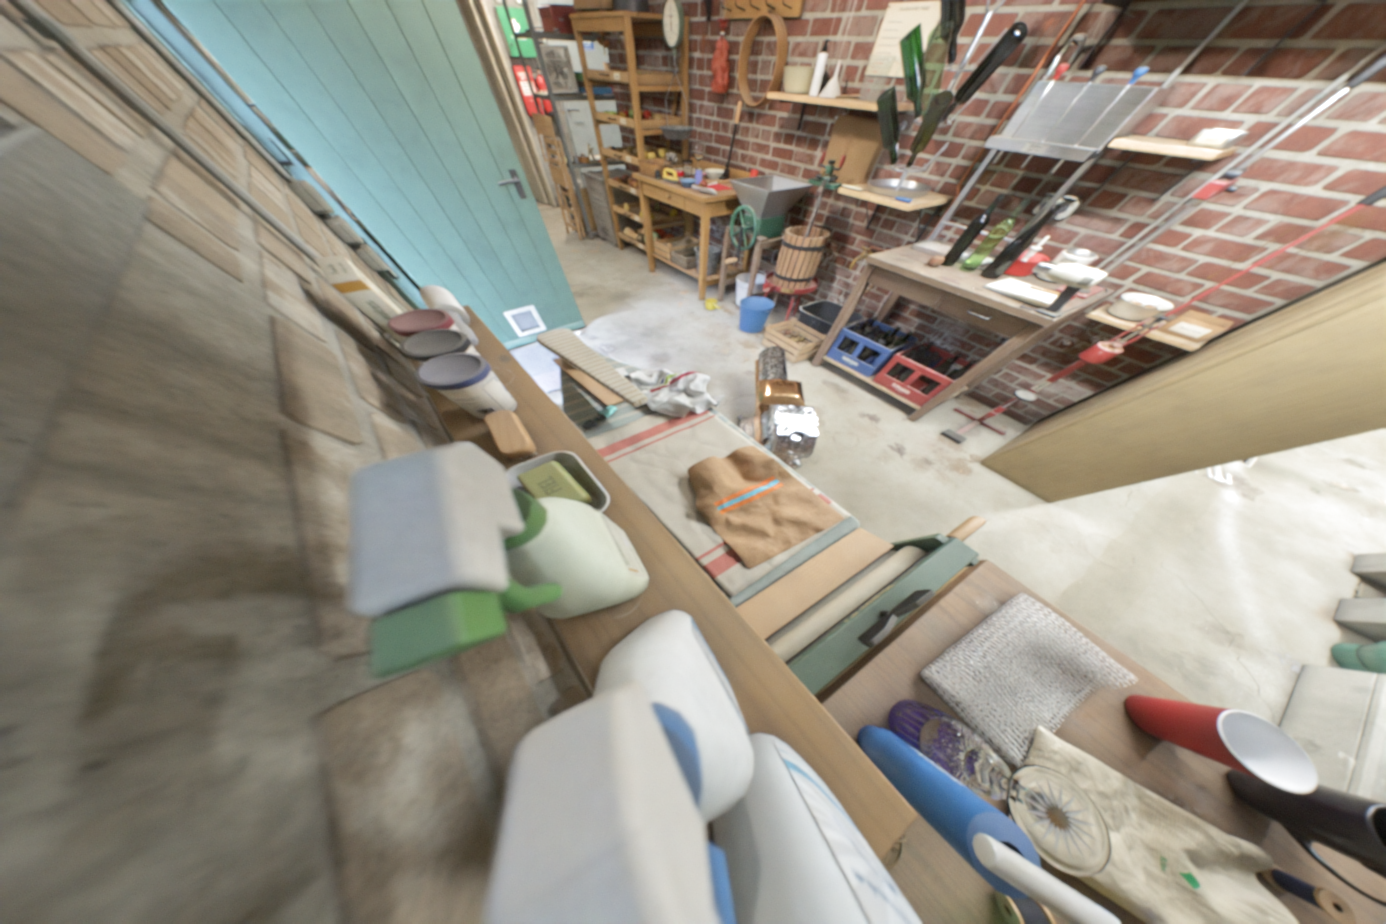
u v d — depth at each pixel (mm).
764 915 106
